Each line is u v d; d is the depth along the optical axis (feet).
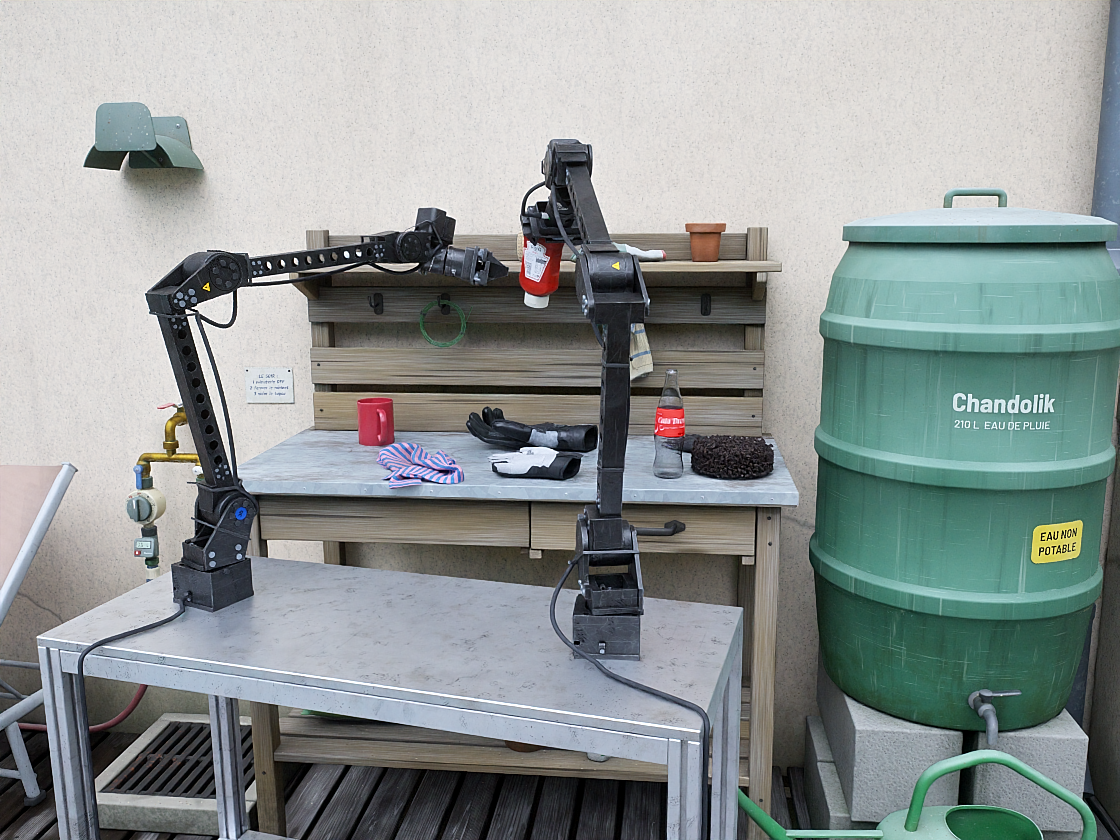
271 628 5.069
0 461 8.501
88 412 8.327
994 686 5.945
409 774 8.093
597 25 7.305
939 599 5.847
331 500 6.413
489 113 7.508
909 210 7.312
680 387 7.465
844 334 6.079
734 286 7.315
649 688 4.331
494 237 7.550
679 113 7.359
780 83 7.243
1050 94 7.061
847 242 7.403
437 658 4.704
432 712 4.380
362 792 7.837
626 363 4.416
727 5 7.182
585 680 4.467
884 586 6.032
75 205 7.998
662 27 7.258
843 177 7.319
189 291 4.996
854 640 6.341
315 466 6.652
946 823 5.740
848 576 6.242
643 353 7.171
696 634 4.962
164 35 7.662
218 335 8.074
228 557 5.356
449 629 5.042
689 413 7.492
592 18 7.299
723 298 7.303
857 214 7.358
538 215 5.946
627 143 7.440
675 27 7.249
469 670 4.575
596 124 7.438
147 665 4.814
